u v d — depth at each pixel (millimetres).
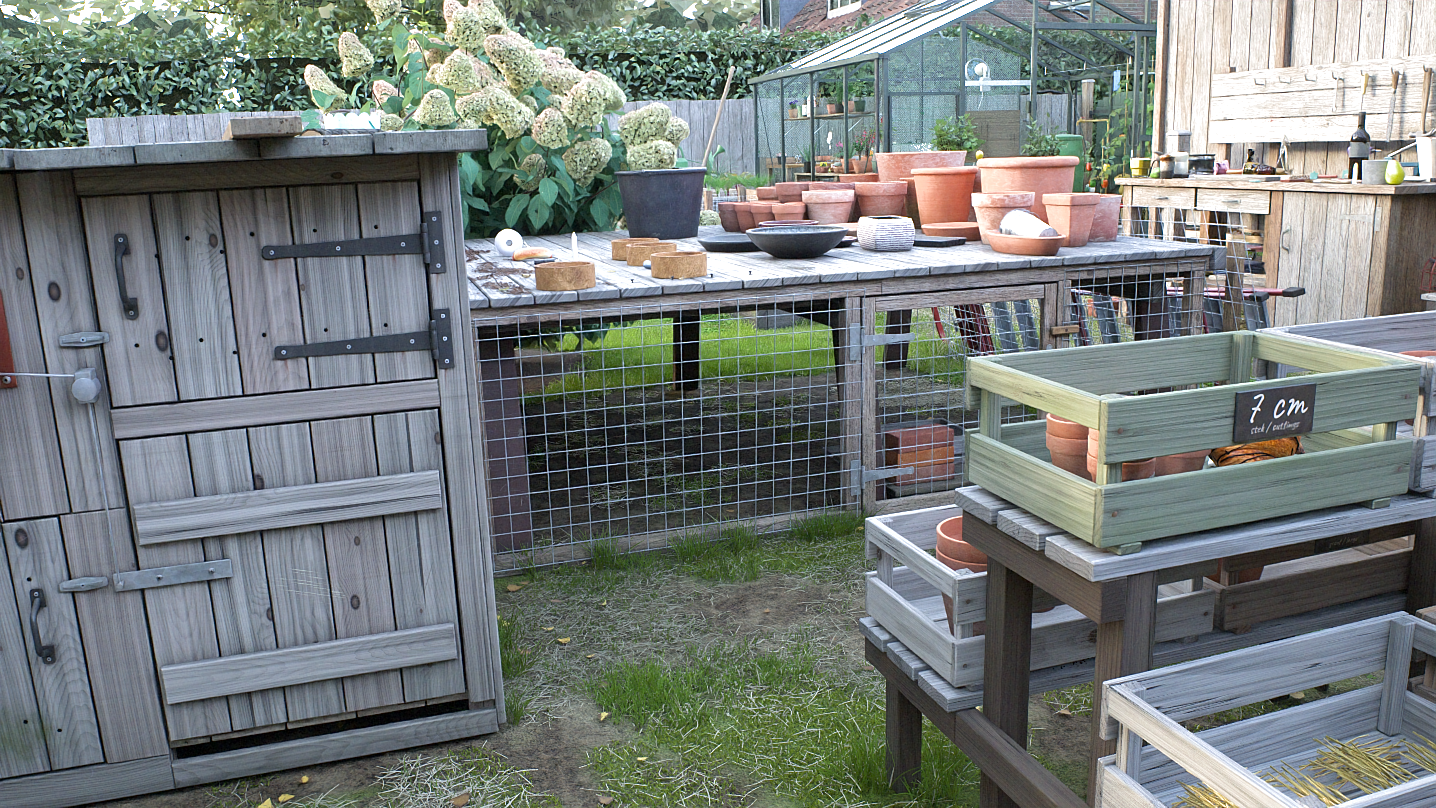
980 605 1446
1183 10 6559
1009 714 1426
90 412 1629
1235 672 1188
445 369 1809
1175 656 1572
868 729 1801
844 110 9321
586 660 2246
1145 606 1161
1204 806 1125
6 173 1553
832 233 3172
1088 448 1197
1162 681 1155
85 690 1733
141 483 1696
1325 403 1184
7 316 1590
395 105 5233
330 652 1829
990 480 1319
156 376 1673
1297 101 5551
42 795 1743
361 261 1733
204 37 11619
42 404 1629
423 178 1736
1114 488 1115
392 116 4057
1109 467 1122
